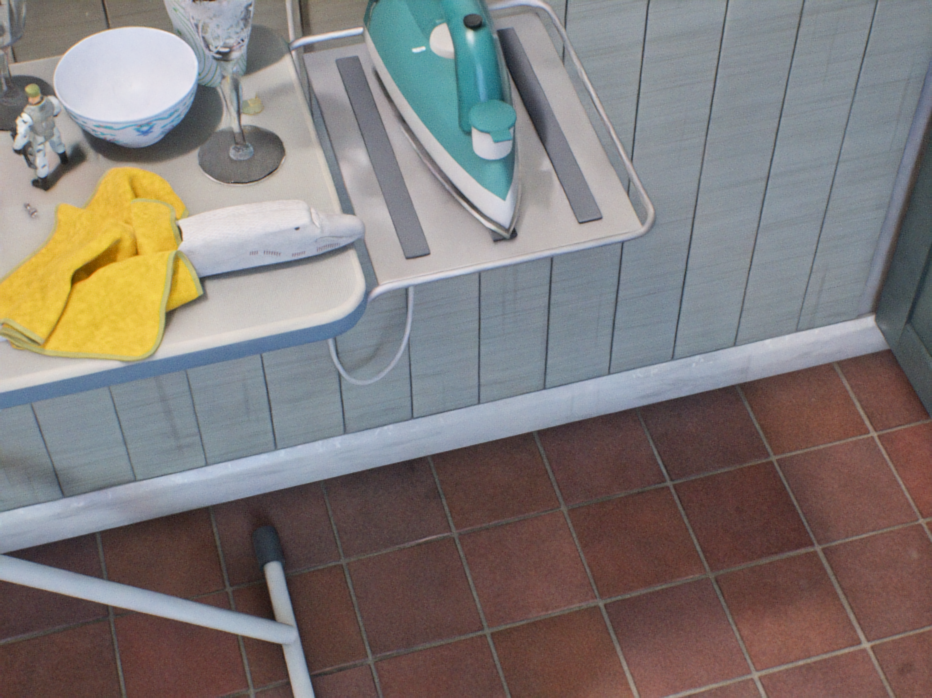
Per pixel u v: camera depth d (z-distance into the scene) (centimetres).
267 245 125.5
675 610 210.1
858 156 204.4
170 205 128.5
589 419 229.8
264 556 211.0
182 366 124.4
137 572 213.2
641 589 212.2
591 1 172.0
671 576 213.3
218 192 133.7
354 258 129.2
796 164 202.1
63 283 123.1
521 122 142.0
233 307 125.6
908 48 191.8
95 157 136.2
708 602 210.9
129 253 126.4
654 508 220.2
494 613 209.6
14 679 203.0
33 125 128.7
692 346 225.9
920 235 211.0
